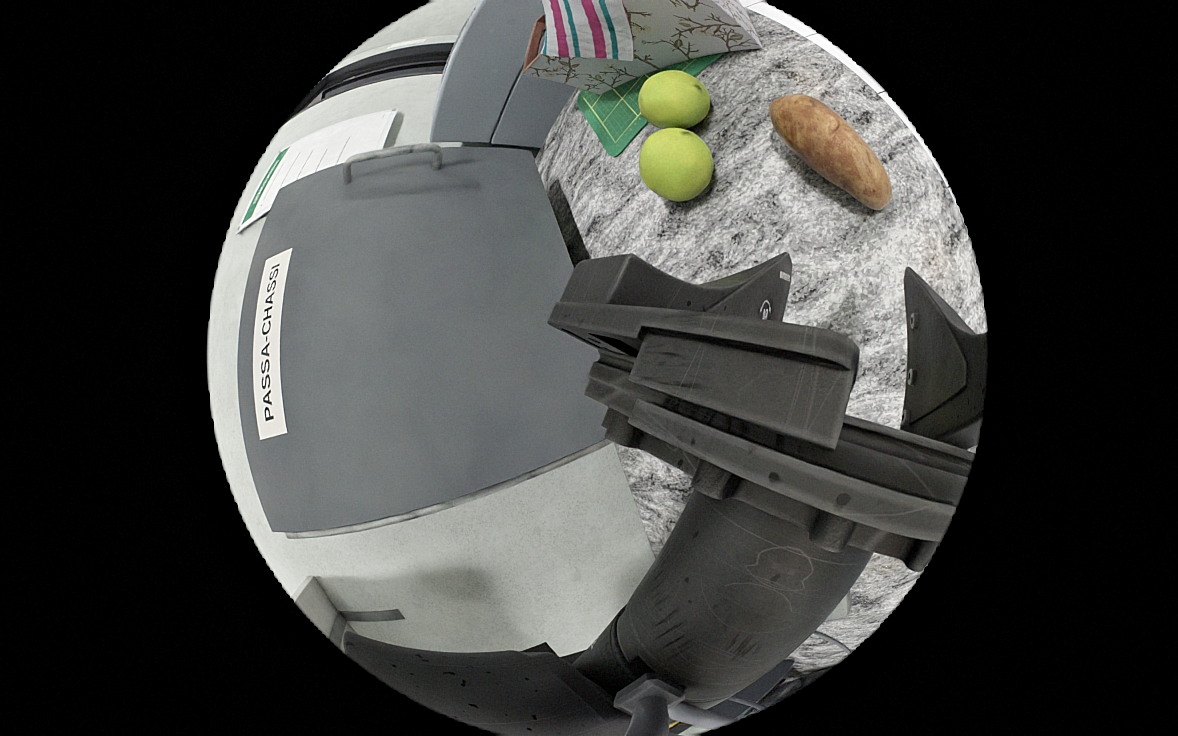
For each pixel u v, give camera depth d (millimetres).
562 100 381
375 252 201
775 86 108
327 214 168
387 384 185
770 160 152
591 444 269
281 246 125
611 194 314
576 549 357
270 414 102
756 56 98
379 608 161
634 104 233
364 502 143
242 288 126
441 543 266
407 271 217
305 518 97
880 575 78
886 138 51
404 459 176
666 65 172
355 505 137
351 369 169
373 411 173
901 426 53
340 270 176
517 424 237
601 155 308
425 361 209
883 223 94
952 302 50
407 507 164
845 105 66
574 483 392
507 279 272
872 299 120
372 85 315
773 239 177
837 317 148
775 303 101
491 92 304
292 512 88
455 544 276
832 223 131
